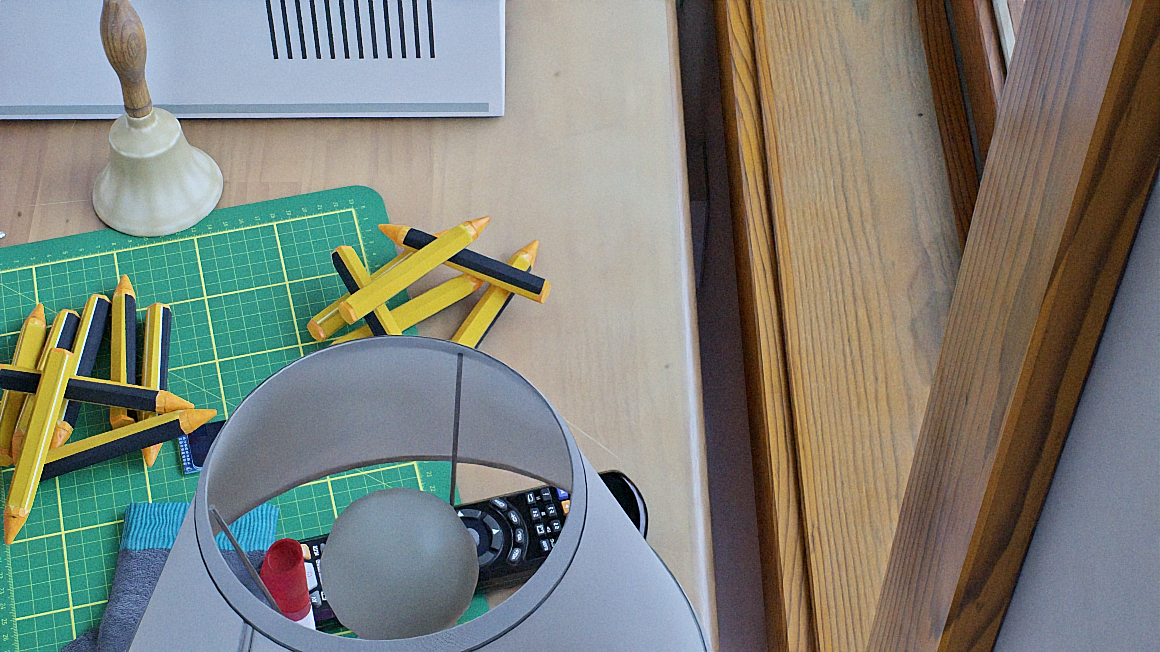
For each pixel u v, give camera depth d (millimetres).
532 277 1207
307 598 980
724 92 1389
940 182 1260
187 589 722
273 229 1262
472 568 749
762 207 1253
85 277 1236
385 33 1260
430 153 1308
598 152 1311
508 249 1258
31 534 1120
